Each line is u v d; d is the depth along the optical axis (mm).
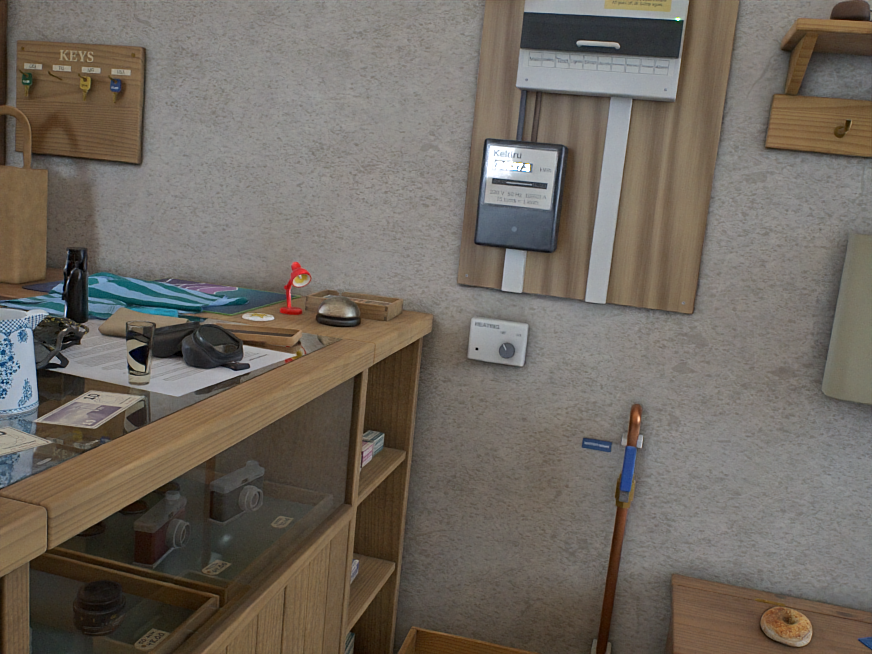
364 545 1867
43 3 1935
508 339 1733
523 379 1766
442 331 1798
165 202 1927
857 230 1556
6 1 1953
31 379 895
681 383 1682
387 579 1864
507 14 1647
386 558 1857
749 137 1581
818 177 1560
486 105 1684
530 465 1790
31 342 895
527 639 1851
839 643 1501
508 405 1783
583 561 1791
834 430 1618
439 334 1800
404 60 1732
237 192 1875
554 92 1632
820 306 1592
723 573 1716
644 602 1769
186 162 1898
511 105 1671
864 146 1514
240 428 973
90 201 1979
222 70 1842
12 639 669
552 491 1786
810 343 1607
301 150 1821
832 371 1513
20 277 1761
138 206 1947
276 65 1807
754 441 1661
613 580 1722
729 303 1635
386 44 1737
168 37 1864
